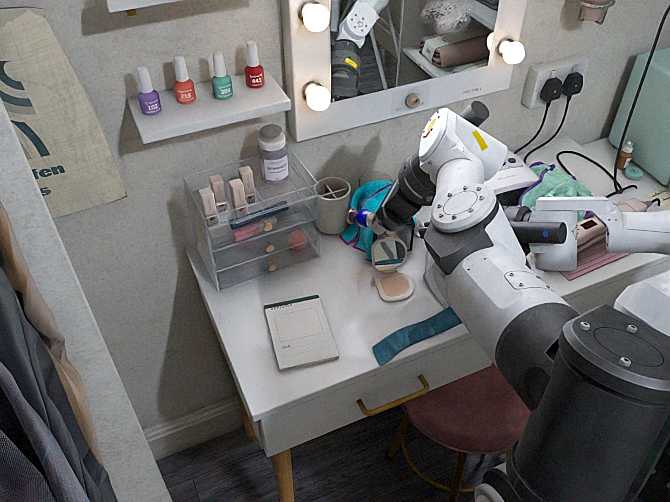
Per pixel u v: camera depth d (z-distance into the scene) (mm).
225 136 1168
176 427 1669
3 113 506
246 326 1125
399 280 1195
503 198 1380
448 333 1111
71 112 976
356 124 1225
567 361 470
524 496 500
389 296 1166
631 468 467
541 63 1395
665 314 538
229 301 1169
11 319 402
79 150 1019
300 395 1018
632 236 948
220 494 1661
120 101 1038
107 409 798
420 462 1725
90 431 658
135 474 919
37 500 338
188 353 1523
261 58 1096
